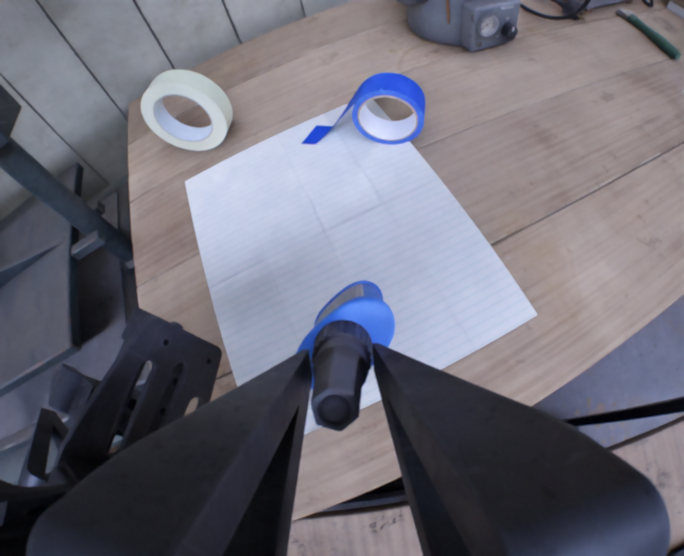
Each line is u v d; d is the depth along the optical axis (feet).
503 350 0.911
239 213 1.254
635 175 1.056
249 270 1.145
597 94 1.246
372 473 0.839
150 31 1.610
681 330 3.324
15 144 0.906
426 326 0.974
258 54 1.738
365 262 1.087
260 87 1.583
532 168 1.135
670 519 0.784
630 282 0.912
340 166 1.265
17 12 1.127
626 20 1.474
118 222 1.798
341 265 1.096
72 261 1.292
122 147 2.128
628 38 1.403
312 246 1.142
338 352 0.294
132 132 1.655
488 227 1.069
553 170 1.118
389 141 1.256
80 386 0.422
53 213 1.436
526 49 1.429
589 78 1.294
